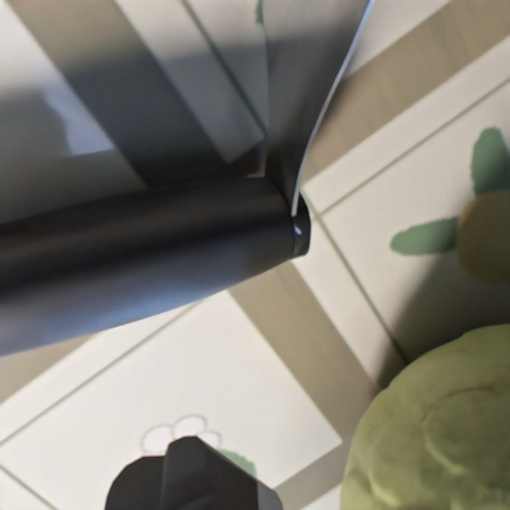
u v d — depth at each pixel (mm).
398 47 167
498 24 170
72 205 159
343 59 122
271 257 156
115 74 155
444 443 166
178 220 150
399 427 179
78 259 145
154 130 164
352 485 189
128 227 149
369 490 181
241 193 155
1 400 191
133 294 149
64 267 145
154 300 152
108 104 158
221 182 159
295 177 148
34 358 187
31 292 144
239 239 150
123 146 164
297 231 155
